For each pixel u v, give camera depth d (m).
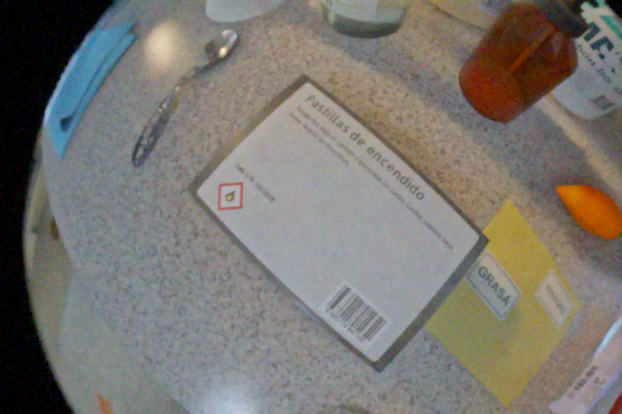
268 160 0.164
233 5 0.198
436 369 0.206
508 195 0.224
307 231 0.163
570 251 0.227
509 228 0.219
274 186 0.163
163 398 0.962
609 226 0.195
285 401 0.192
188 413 0.971
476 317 0.210
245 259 0.199
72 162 0.184
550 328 0.217
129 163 0.194
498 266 0.215
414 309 0.165
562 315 0.218
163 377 0.182
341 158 0.168
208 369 0.188
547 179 0.230
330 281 0.162
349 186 0.167
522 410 0.209
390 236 0.167
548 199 0.228
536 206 0.226
